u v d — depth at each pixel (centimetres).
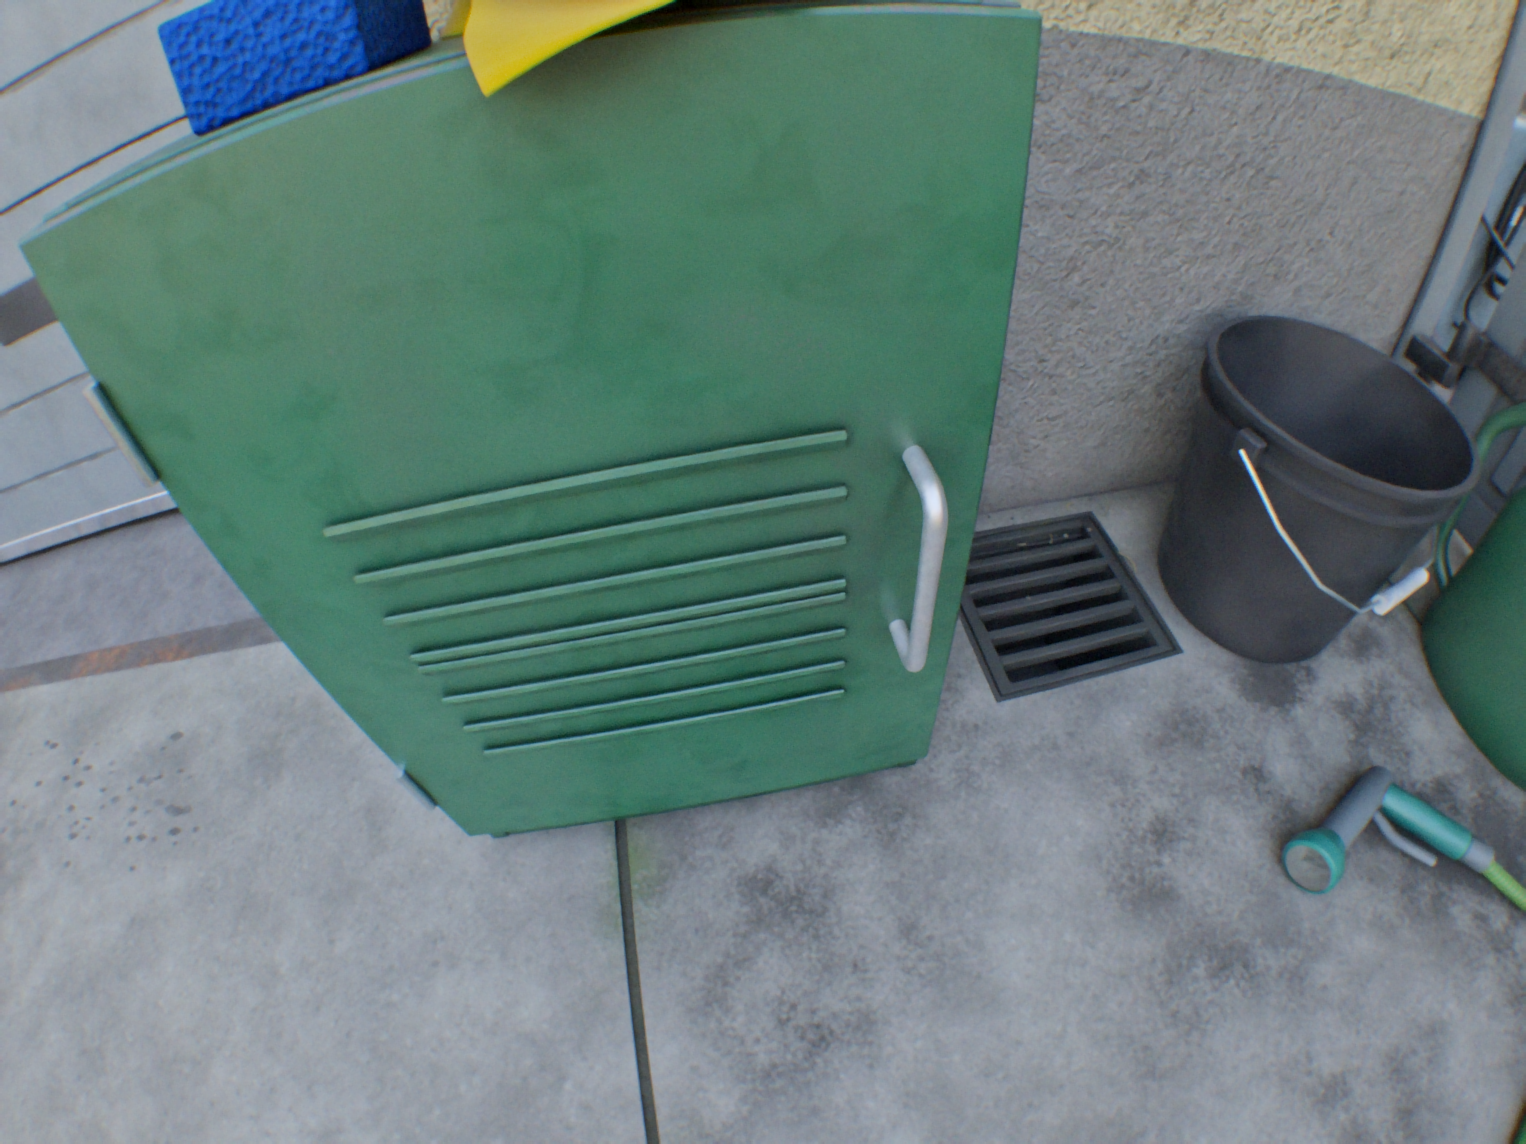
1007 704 60.6
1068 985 43.4
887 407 28.0
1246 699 58.5
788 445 27.7
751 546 32.1
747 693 40.7
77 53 41.8
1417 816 44.7
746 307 23.7
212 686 64.7
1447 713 54.0
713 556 32.1
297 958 44.9
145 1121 32.7
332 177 17.0
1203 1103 35.7
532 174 18.8
